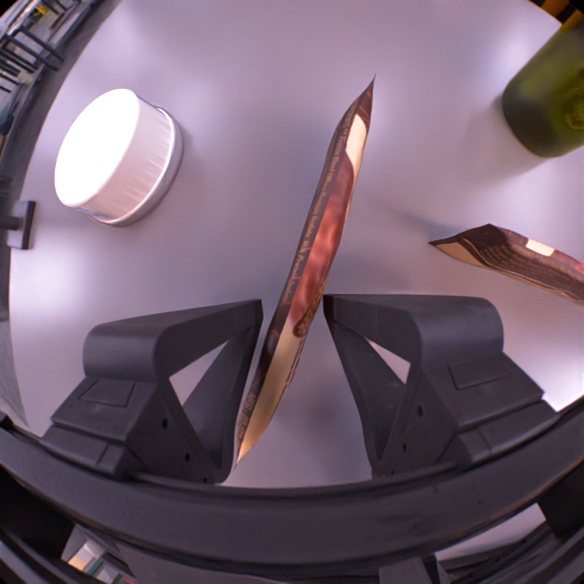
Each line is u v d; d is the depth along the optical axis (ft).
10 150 4.001
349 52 0.402
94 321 0.540
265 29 0.415
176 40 0.443
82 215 0.521
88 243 0.524
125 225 0.494
